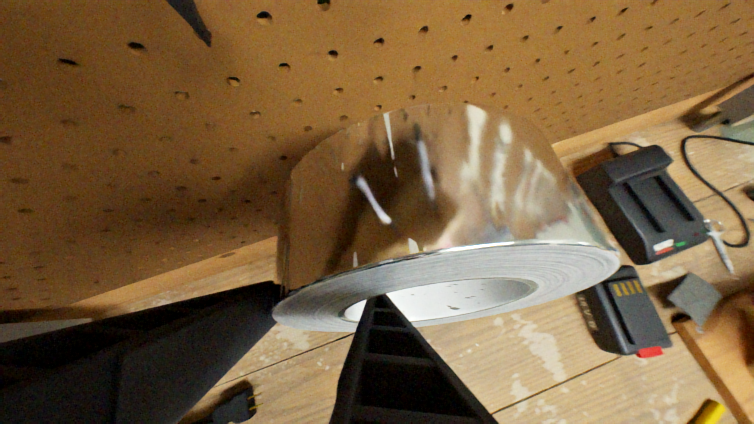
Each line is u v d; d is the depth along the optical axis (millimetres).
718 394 371
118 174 161
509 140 79
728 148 508
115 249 242
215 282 431
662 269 431
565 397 371
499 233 60
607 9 175
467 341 397
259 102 148
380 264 62
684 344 393
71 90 110
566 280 96
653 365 384
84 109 119
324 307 93
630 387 375
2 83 103
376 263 62
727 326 384
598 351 391
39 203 161
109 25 95
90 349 53
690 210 419
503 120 85
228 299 80
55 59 99
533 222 63
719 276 426
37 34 91
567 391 374
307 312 98
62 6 87
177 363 58
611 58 233
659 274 428
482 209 64
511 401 371
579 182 480
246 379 383
